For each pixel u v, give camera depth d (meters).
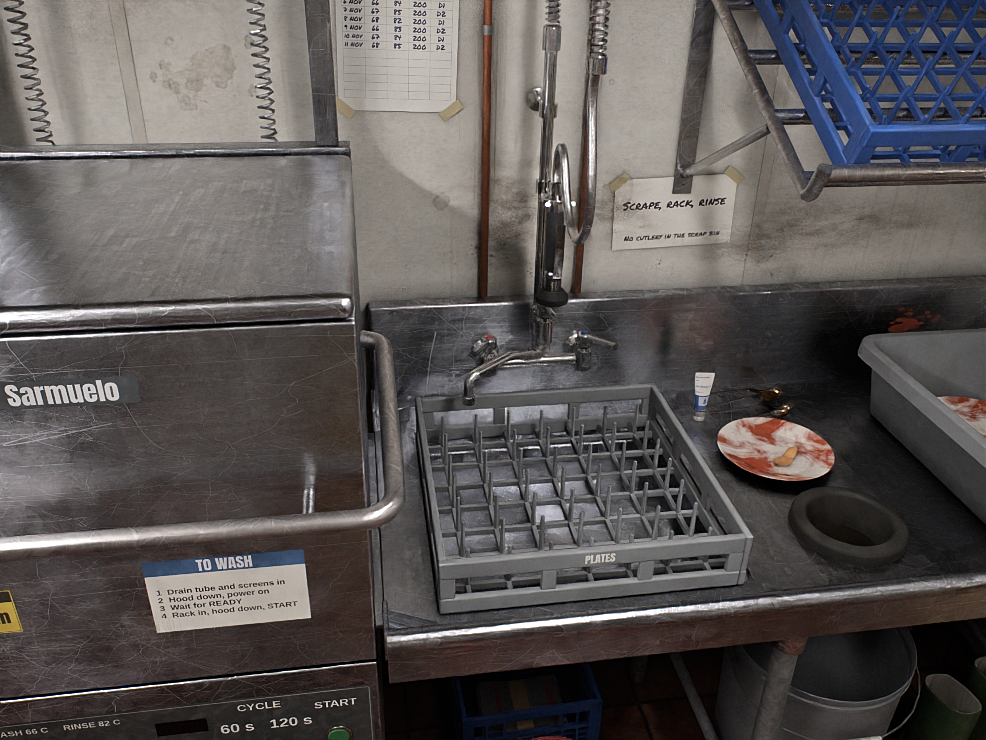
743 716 1.705
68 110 1.492
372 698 1.246
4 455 0.967
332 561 1.115
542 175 1.572
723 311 1.851
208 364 0.954
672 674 2.302
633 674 2.260
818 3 1.495
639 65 1.613
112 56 1.463
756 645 1.941
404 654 1.210
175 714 1.199
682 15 1.582
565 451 1.823
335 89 1.485
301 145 1.499
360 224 1.673
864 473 1.660
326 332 0.959
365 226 1.677
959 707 1.853
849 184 1.276
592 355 1.851
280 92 1.534
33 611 1.077
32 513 1.009
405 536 1.462
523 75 1.587
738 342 1.896
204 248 1.068
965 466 1.537
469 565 1.263
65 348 0.919
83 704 1.163
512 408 1.847
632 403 1.878
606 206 1.737
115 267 1.006
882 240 1.879
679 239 1.794
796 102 1.697
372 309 1.718
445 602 1.290
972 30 1.493
